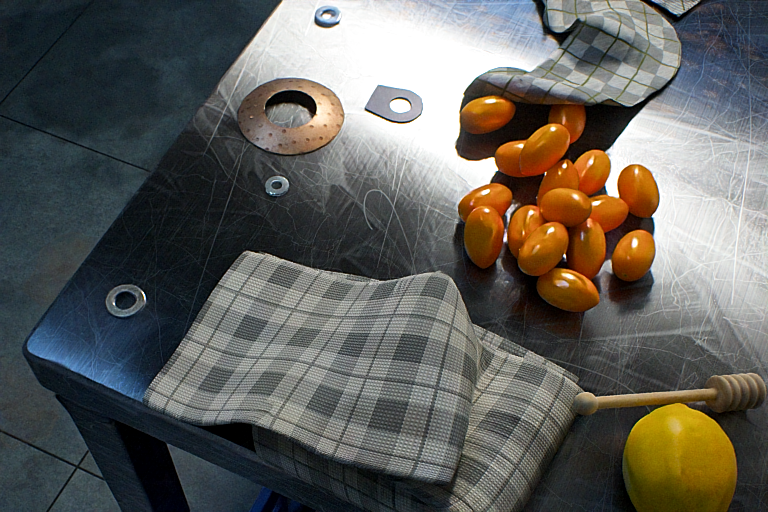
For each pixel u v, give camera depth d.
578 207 0.542
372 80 0.656
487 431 0.486
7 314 1.579
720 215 0.592
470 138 0.628
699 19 0.682
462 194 0.604
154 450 0.661
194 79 1.850
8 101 1.828
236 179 0.613
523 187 0.606
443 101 0.645
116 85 1.845
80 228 1.668
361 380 0.489
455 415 0.465
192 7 1.956
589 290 0.539
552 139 0.570
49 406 1.490
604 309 0.558
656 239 0.583
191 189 0.610
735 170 0.610
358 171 0.615
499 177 0.610
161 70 1.864
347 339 0.510
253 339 0.534
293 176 0.614
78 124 1.794
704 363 0.539
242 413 0.486
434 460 0.452
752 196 0.599
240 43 1.899
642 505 0.467
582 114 0.607
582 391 0.517
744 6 0.688
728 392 0.502
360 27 0.684
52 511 1.401
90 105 1.819
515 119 0.636
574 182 0.574
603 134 0.628
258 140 0.626
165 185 0.612
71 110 1.813
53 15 1.950
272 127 0.627
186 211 0.600
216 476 1.425
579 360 0.541
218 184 0.611
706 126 0.630
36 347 0.551
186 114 1.803
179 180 0.613
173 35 1.914
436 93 0.649
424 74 0.659
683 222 0.590
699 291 0.564
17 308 1.585
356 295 0.538
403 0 0.698
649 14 0.680
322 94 0.644
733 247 0.579
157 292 0.569
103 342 0.552
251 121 0.633
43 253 1.642
